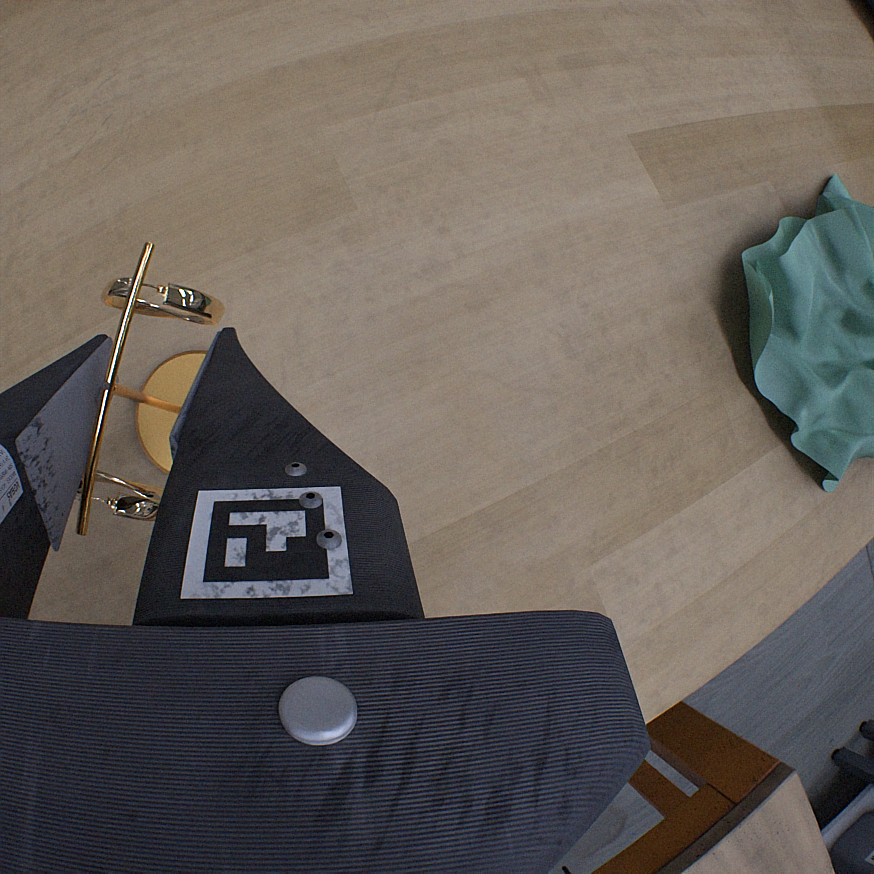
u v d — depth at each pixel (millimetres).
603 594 232
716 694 1135
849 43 302
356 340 217
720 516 245
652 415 239
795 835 244
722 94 261
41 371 102
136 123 201
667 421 241
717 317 249
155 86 203
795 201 267
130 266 200
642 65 251
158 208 203
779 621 251
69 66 194
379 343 218
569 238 236
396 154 223
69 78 194
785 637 1181
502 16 237
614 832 1075
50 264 193
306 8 218
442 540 220
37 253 191
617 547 234
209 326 206
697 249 249
